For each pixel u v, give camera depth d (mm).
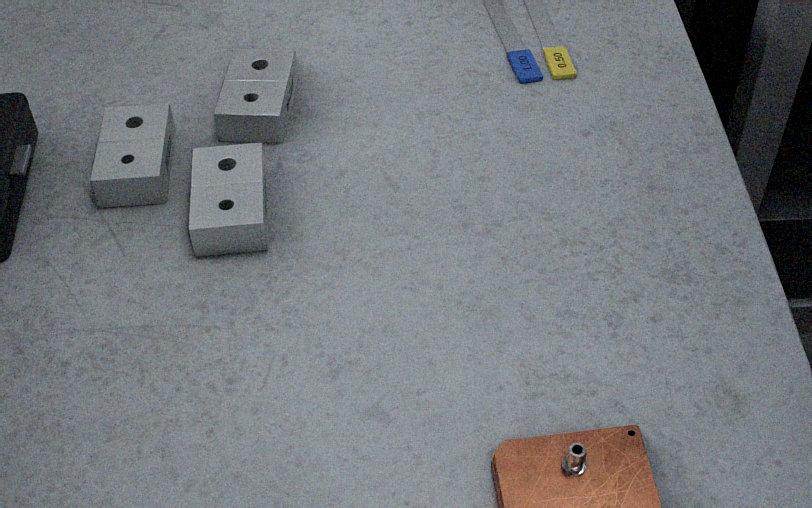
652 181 584
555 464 446
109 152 572
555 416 477
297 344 507
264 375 494
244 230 536
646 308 521
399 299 526
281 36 681
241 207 541
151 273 539
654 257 545
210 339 509
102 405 482
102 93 642
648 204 572
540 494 436
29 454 462
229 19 696
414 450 465
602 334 510
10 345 506
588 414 478
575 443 437
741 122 981
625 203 572
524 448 452
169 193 580
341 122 620
